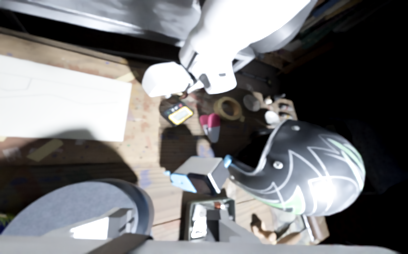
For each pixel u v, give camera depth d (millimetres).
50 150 249
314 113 2558
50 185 243
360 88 3571
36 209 162
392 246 2057
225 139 454
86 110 289
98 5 405
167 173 314
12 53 260
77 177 262
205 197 369
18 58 262
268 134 417
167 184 333
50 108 263
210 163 292
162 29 493
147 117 346
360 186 244
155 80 269
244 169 310
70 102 280
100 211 170
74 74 297
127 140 311
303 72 2296
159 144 350
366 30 1765
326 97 3070
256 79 1971
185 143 384
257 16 164
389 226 2569
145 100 355
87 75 308
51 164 245
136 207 197
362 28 1864
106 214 91
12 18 654
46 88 269
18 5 335
